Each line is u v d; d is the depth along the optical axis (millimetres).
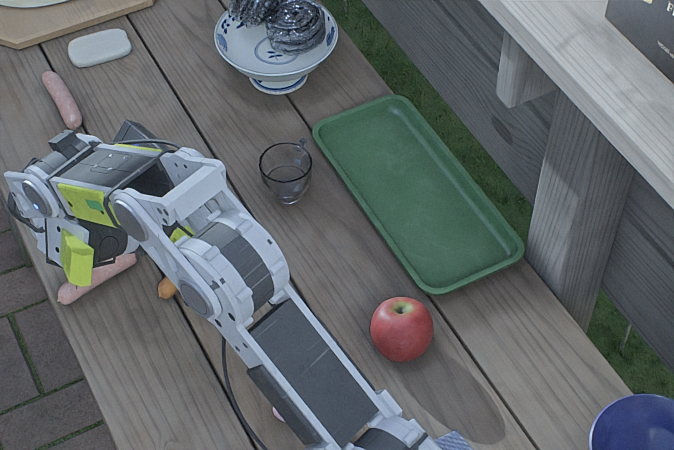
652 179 815
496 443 1184
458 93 1508
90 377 1240
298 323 968
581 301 1354
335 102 1503
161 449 1184
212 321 973
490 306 1294
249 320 954
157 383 1234
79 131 1474
